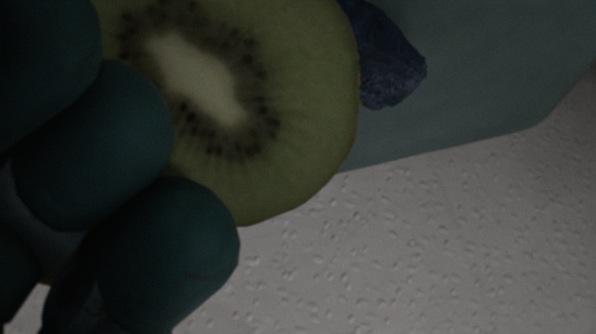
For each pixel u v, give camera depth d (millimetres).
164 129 81
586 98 356
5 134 64
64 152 74
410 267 293
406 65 144
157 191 84
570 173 328
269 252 288
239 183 102
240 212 104
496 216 310
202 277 83
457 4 155
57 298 85
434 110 218
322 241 294
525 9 167
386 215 304
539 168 327
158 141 79
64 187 75
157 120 79
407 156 258
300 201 103
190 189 87
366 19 127
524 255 302
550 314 288
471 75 199
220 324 270
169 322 86
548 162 330
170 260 80
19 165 74
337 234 296
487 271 296
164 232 81
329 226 298
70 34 60
